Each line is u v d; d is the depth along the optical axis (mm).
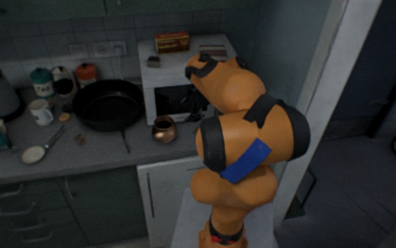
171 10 1126
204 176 802
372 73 2156
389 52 2047
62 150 1252
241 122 515
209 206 1180
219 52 1326
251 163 519
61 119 1379
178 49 1342
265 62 1575
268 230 1115
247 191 557
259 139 504
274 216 1845
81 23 1396
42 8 1016
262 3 1522
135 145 1286
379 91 2315
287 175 1541
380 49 2009
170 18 1476
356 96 2295
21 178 1165
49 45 1433
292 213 2055
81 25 1403
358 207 2147
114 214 1556
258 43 1635
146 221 1611
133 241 1908
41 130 1334
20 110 1395
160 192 1443
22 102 1444
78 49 1462
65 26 1388
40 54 1454
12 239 1514
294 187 1645
